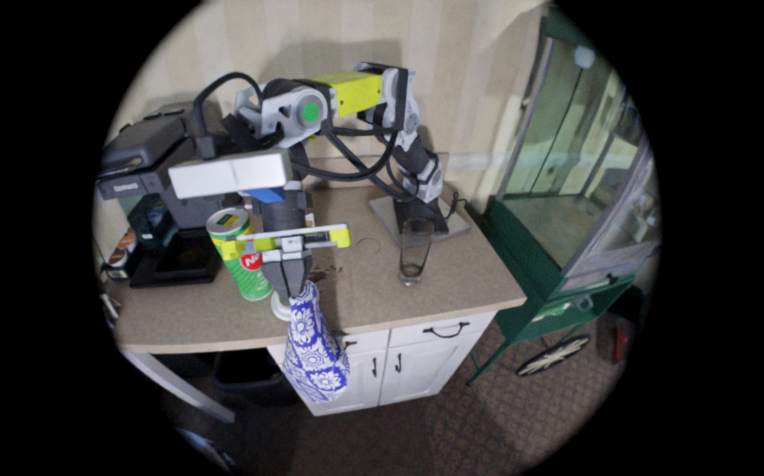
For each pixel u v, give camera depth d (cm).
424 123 73.2
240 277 42.8
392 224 64.6
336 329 44.1
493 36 59.8
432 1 52.9
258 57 54.5
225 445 90.1
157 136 34.3
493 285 52.6
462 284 52.6
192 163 17.4
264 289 47.3
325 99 27.5
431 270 55.3
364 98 31.9
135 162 30.2
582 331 136.8
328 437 98.2
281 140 25.7
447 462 91.1
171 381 59.4
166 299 46.1
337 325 44.7
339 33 54.6
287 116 25.4
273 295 47.8
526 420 102.4
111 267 47.8
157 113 42.8
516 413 105.2
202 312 44.8
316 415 95.1
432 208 63.0
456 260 57.8
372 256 57.8
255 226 64.3
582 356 124.8
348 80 29.6
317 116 27.2
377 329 46.6
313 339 34.1
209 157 17.8
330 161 73.6
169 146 37.5
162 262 48.4
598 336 133.5
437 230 62.1
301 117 25.9
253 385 76.3
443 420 104.1
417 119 41.3
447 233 62.3
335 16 52.1
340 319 45.6
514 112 75.4
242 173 17.8
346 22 53.3
